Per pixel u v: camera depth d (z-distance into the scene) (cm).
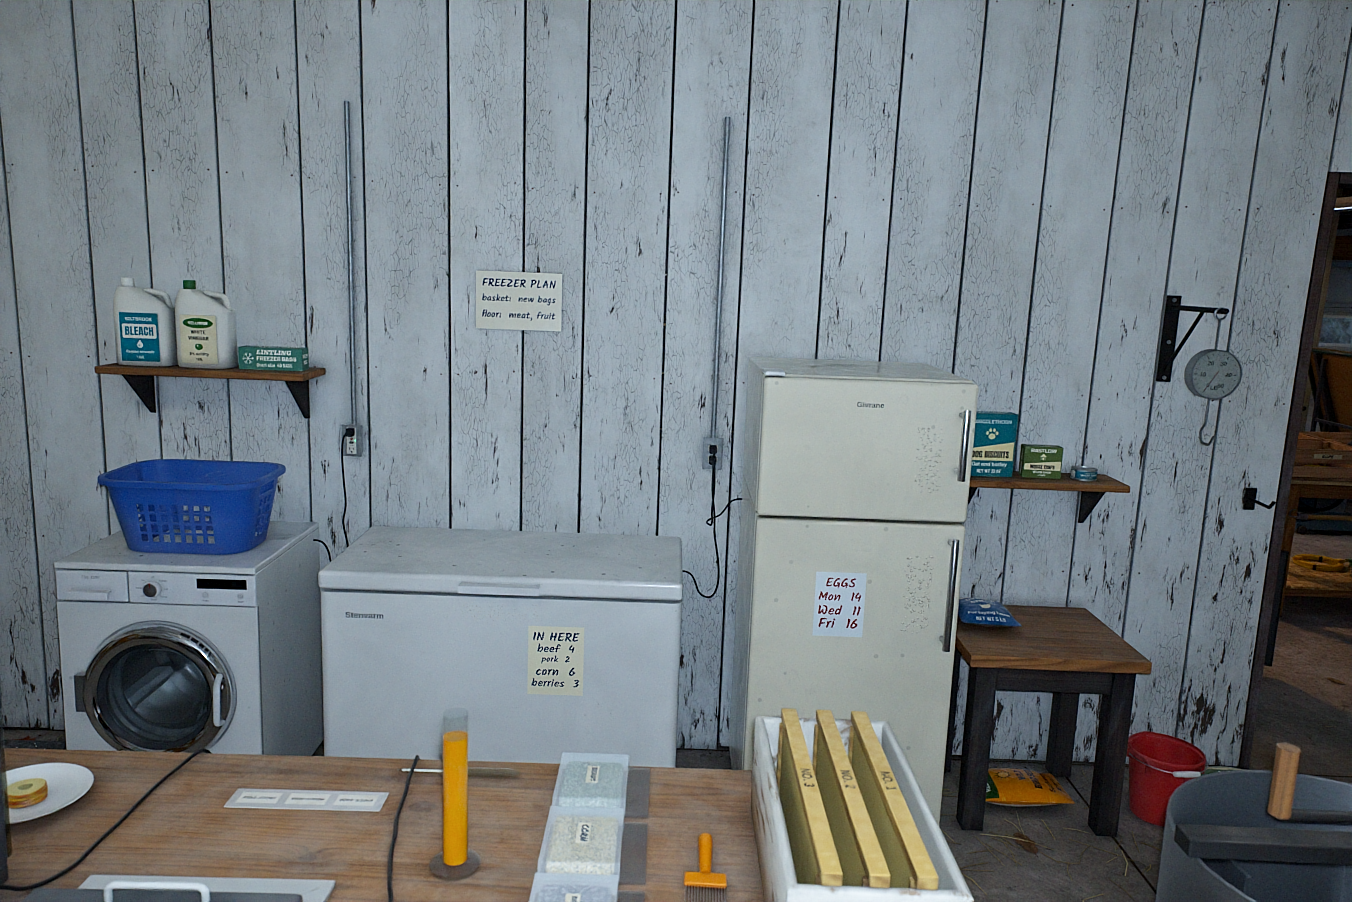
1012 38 330.9
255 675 307.5
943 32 330.6
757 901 153.1
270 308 347.1
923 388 285.3
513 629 300.7
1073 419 353.6
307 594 346.7
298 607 338.7
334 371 350.9
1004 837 325.4
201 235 342.7
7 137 337.1
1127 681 319.0
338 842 164.5
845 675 300.9
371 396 352.5
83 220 341.9
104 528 361.3
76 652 306.2
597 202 340.4
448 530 346.7
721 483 357.8
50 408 353.5
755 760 173.9
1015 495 358.6
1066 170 338.4
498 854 162.6
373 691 304.3
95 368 328.8
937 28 330.4
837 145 337.1
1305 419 888.9
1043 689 320.6
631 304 346.6
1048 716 373.6
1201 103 334.7
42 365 350.8
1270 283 345.2
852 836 141.3
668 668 302.9
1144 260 343.8
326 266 344.5
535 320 347.0
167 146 337.5
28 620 367.4
